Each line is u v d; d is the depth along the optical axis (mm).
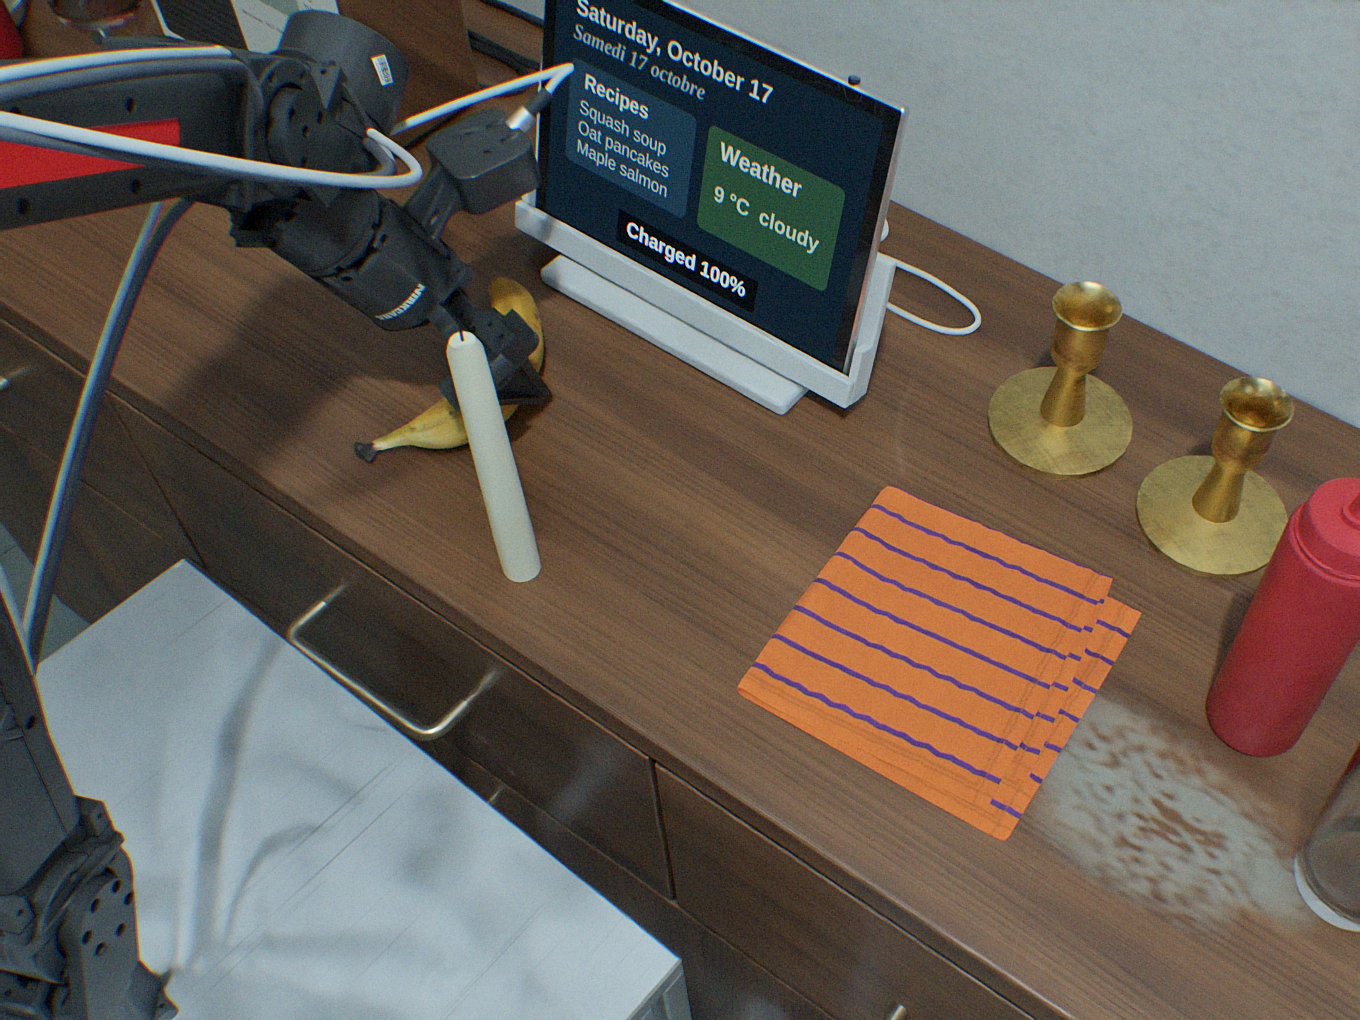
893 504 806
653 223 854
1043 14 807
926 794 703
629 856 886
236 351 861
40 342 887
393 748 757
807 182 777
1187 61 772
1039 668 746
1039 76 838
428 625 807
